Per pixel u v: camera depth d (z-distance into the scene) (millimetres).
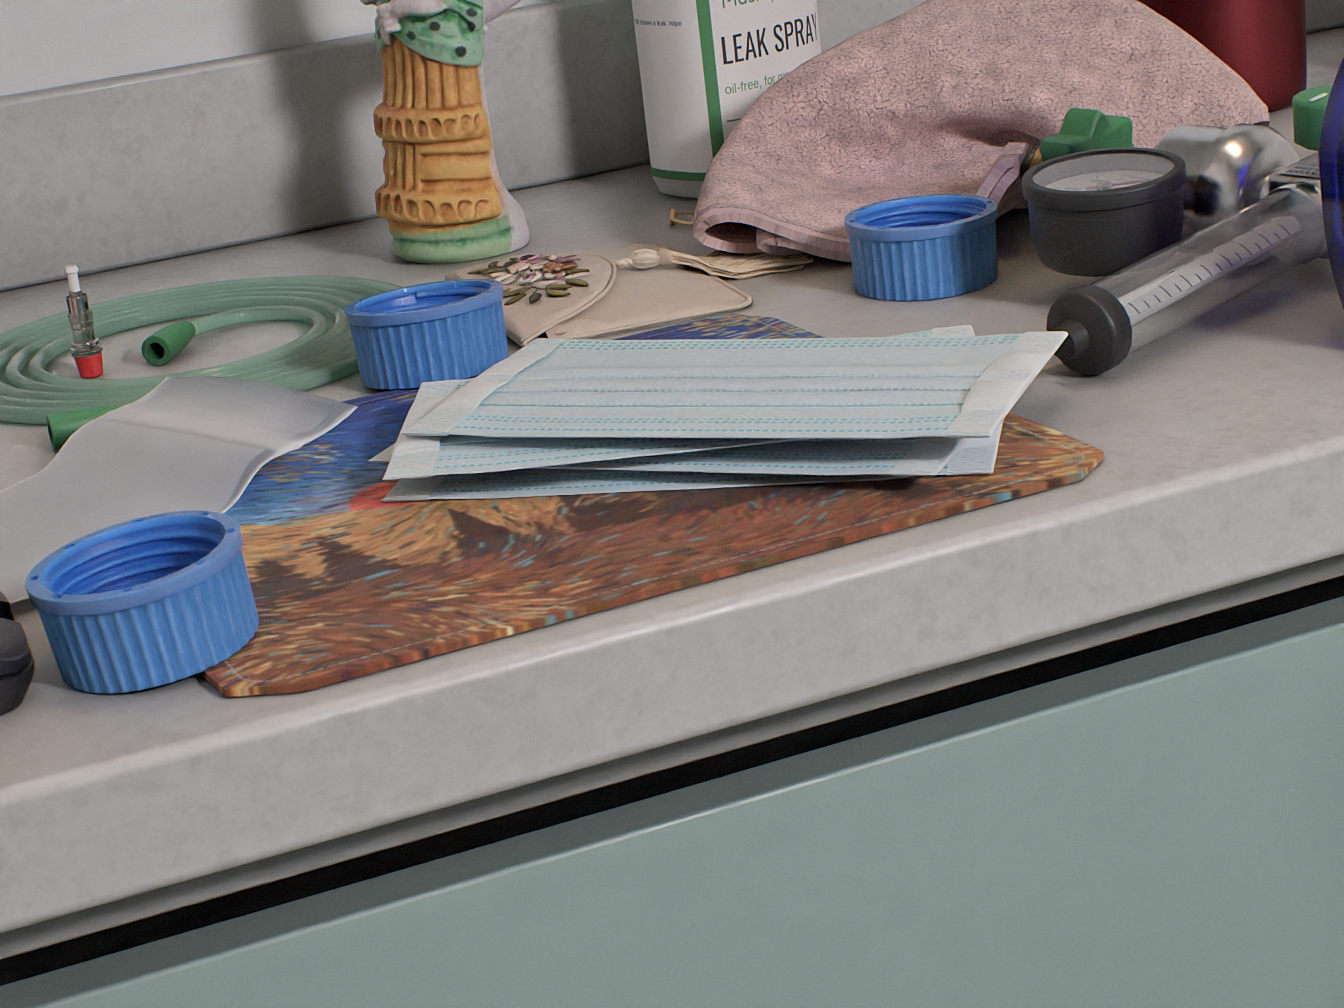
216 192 1090
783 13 1063
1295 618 738
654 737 627
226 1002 623
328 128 1102
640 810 667
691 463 705
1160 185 814
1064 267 831
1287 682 728
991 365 717
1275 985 757
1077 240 822
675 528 673
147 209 1080
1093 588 668
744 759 1276
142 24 1075
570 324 882
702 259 950
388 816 604
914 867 694
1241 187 846
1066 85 970
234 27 1090
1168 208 821
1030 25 996
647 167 1161
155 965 617
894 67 986
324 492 739
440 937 641
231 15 1088
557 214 1085
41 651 648
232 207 1094
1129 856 722
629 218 1061
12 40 1056
